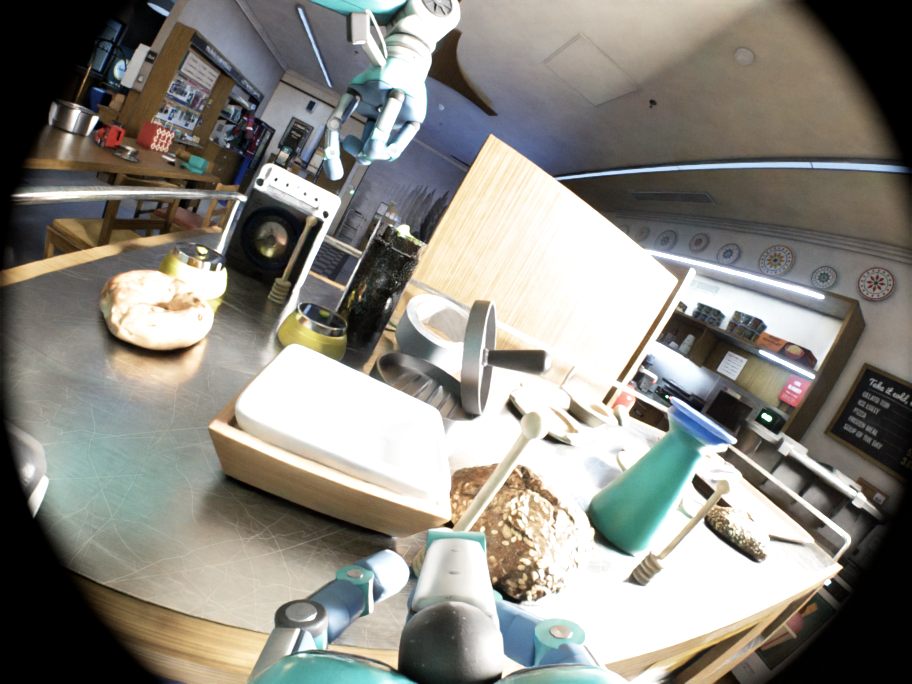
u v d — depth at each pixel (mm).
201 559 106
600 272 721
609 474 423
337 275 4852
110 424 127
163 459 133
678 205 3526
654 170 3091
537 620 83
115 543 87
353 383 221
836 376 1764
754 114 1648
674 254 3185
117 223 1075
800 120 1423
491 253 650
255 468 143
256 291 372
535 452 377
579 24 1831
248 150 4939
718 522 405
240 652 84
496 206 622
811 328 2069
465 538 80
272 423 139
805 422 1811
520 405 464
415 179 7329
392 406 228
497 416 420
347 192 7077
